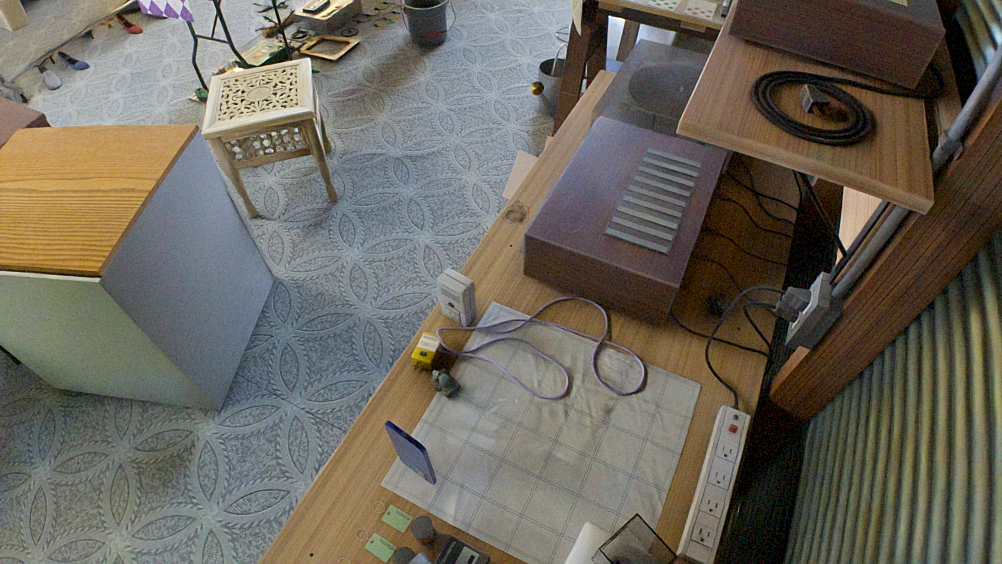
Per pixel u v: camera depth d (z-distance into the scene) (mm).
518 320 1066
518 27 3547
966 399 519
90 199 1422
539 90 2553
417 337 1048
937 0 854
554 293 1111
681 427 931
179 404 1880
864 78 640
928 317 666
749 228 1221
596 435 924
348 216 2467
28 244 1322
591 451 907
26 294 1356
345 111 2972
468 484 875
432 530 780
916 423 605
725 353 1021
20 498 1659
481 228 2415
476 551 791
